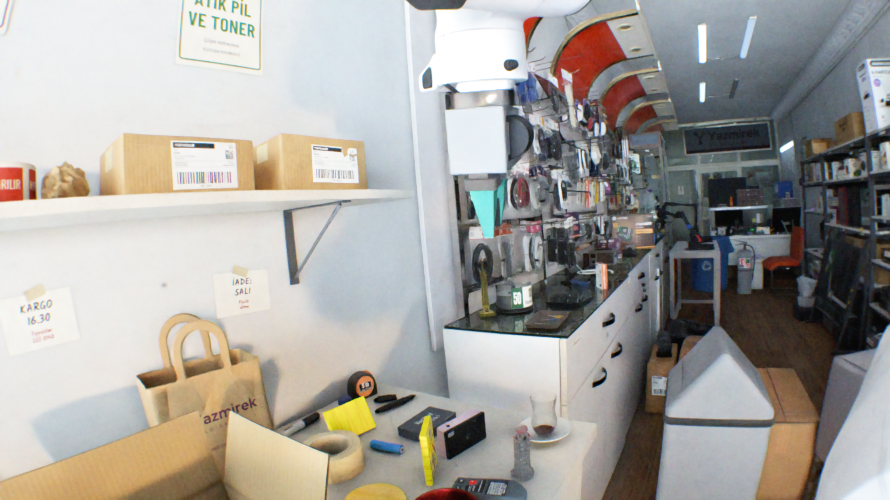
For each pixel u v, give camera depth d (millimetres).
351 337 1024
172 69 627
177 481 363
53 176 354
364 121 1083
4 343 374
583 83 2807
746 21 2975
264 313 813
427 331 1298
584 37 2292
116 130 546
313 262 933
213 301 714
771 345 2962
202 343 648
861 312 2445
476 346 1213
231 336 742
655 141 4384
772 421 999
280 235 856
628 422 2086
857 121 2423
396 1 1193
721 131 7374
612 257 2240
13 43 363
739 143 7200
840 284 2615
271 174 688
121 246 562
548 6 279
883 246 2228
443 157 1369
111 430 510
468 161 360
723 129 7345
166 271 634
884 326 2149
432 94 1323
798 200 5673
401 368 1183
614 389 1636
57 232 464
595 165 2824
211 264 714
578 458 637
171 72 626
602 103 3356
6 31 348
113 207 389
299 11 879
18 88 386
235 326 752
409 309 1227
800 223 5680
